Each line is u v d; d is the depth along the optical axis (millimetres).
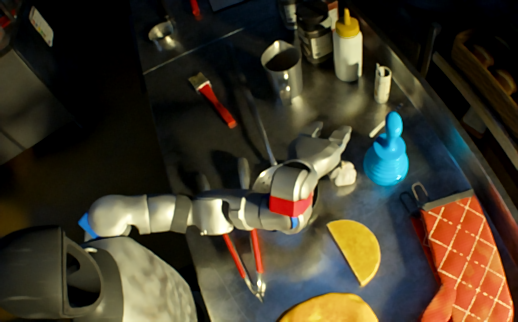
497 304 501
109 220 540
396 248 650
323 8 783
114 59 2557
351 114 820
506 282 550
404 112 791
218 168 829
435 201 629
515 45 730
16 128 1926
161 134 918
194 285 864
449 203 622
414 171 717
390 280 623
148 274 537
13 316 1682
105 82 2446
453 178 686
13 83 1673
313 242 697
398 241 656
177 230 592
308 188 512
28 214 2028
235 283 690
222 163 833
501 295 506
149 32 1160
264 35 1016
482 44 782
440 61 798
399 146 665
